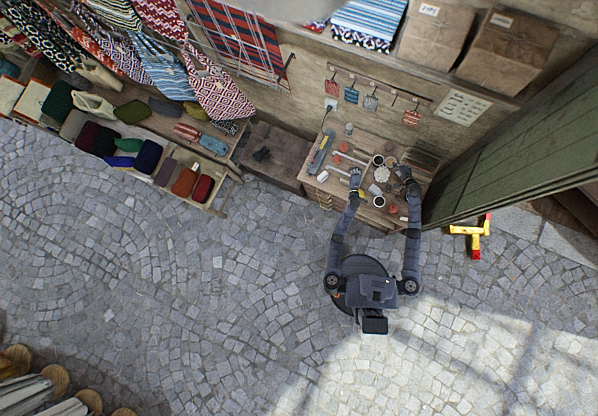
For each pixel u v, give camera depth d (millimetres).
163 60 1618
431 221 1808
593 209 2345
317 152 1847
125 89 2650
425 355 2451
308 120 2292
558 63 942
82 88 3241
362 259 2373
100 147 2420
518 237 2525
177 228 2860
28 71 2973
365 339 2518
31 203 3079
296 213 2760
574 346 2347
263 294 2670
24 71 2922
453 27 880
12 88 2593
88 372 2721
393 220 1868
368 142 1969
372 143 1965
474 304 2473
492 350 2403
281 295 2652
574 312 2386
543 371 2341
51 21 1924
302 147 2410
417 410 2389
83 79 3259
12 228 3051
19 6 1762
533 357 2366
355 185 1675
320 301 2610
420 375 2429
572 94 899
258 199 2821
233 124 2358
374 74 1401
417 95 1396
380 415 2413
